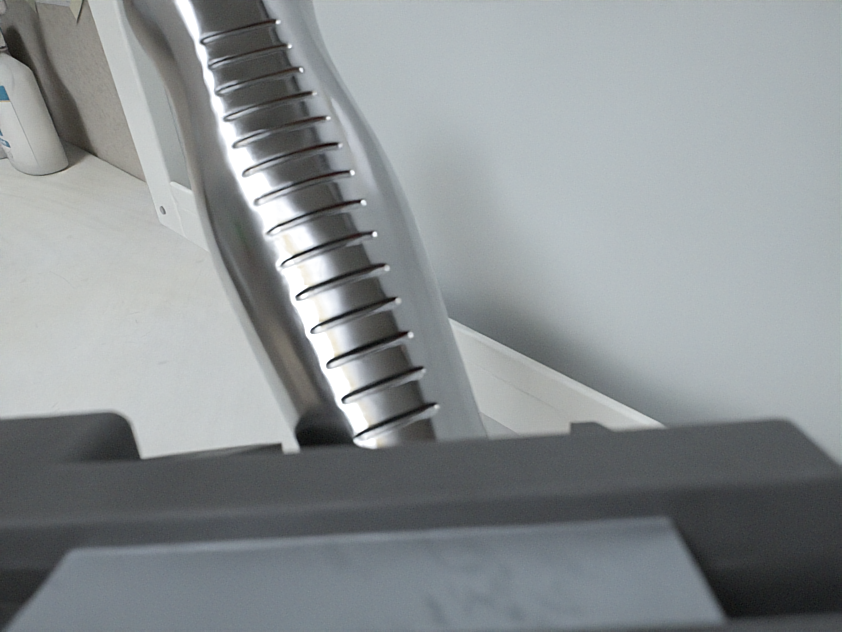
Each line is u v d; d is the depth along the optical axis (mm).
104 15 305
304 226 89
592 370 211
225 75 98
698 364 180
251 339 93
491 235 213
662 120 153
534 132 180
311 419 85
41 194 678
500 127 188
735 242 155
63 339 456
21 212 641
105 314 482
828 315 148
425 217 232
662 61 146
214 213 94
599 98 161
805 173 136
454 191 215
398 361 85
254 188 91
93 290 511
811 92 128
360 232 90
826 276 144
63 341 454
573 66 162
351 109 101
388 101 216
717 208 154
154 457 79
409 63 201
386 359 85
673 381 189
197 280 520
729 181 149
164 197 366
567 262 196
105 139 733
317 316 86
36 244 581
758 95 135
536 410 221
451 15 180
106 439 51
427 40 191
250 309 91
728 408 180
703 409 187
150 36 108
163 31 104
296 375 86
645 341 189
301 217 90
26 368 430
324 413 84
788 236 145
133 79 317
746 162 144
